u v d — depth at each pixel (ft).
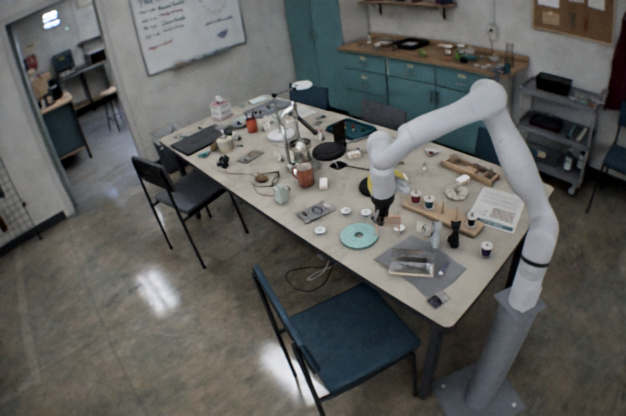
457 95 9.851
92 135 17.926
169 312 7.343
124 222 10.430
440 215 4.926
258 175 6.380
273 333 6.664
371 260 4.526
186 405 5.488
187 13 11.544
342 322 4.869
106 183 12.800
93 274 8.593
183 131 9.004
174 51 11.798
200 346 6.553
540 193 2.937
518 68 8.759
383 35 12.758
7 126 8.809
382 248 4.671
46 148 10.081
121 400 5.556
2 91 8.339
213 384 5.831
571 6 7.256
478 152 6.715
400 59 10.783
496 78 8.500
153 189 11.834
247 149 7.561
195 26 11.932
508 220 4.690
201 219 10.032
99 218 10.823
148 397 5.626
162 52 11.527
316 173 6.402
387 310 4.920
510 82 9.705
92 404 5.446
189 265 8.526
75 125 14.284
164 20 11.116
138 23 10.571
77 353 6.473
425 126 2.965
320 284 7.554
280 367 6.024
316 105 9.703
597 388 4.310
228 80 13.661
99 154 15.388
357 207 5.455
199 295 7.684
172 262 8.683
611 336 4.999
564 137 8.149
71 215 11.251
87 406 5.399
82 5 20.232
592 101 7.431
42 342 6.708
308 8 12.919
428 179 5.796
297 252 8.455
